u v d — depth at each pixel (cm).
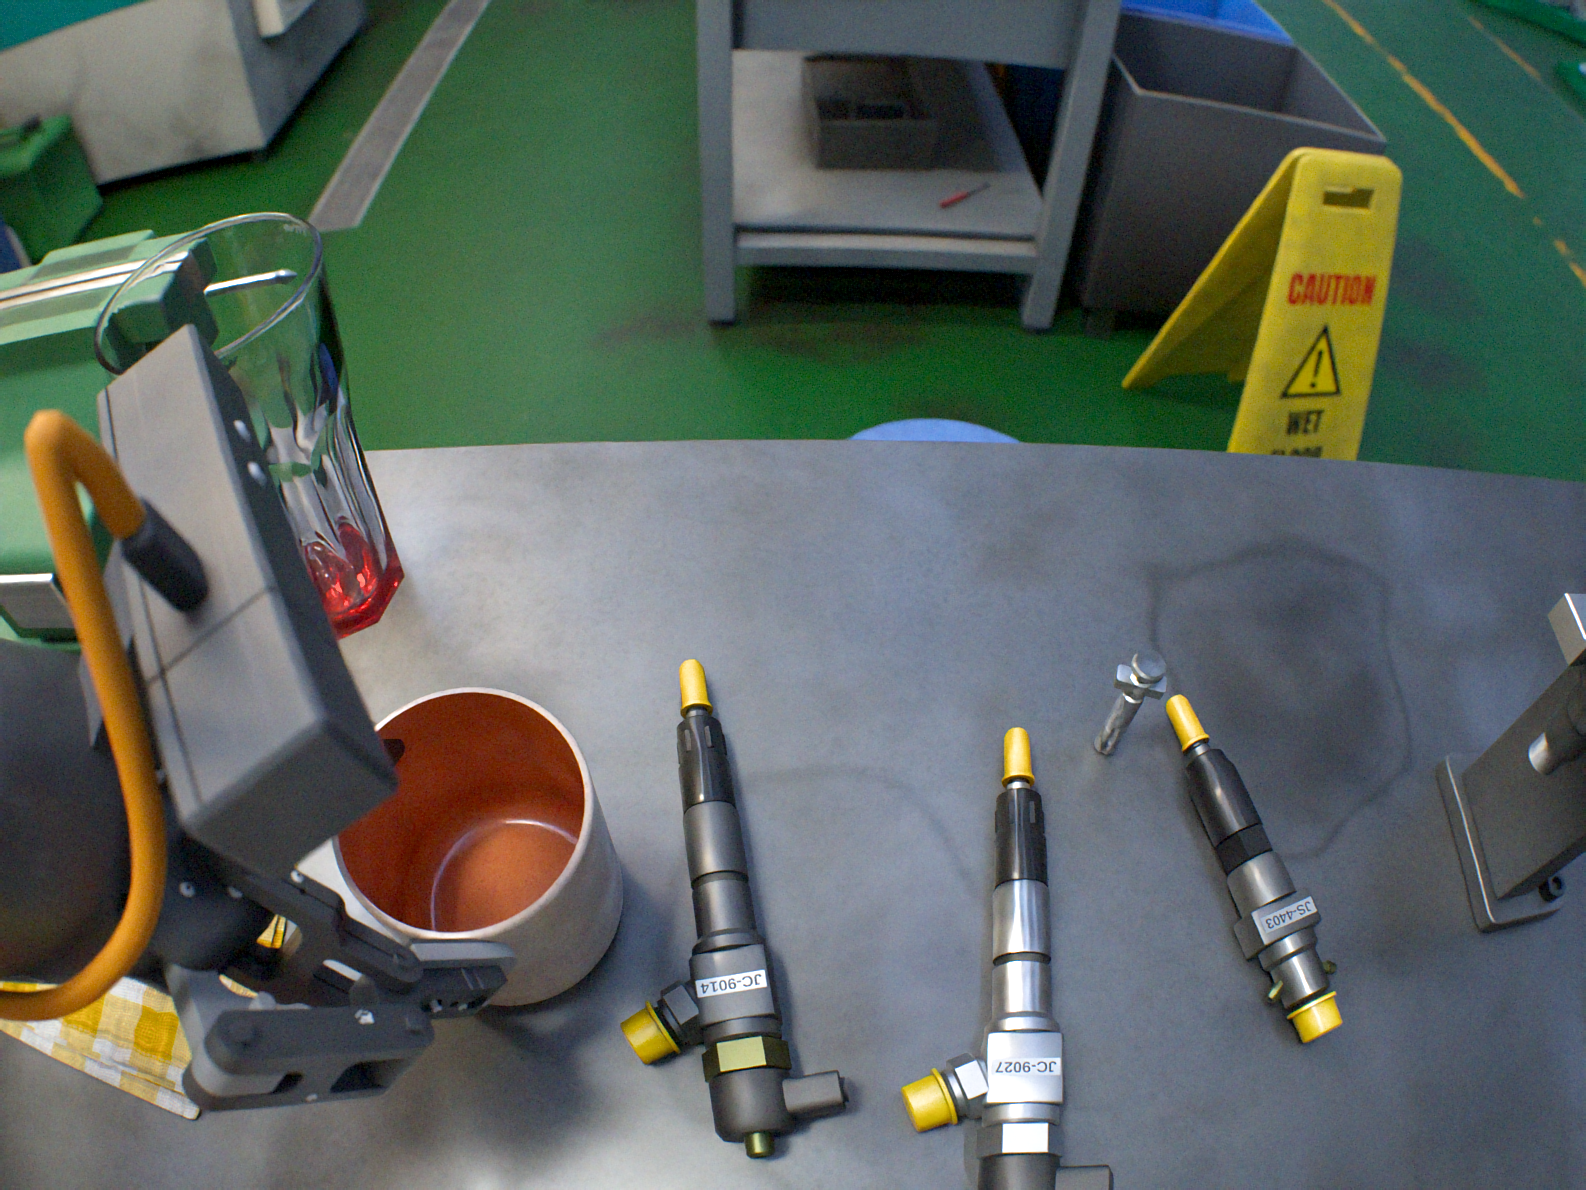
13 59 177.1
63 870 15.5
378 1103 29.8
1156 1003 32.6
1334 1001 30.7
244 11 191.4
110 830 16.5
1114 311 177.2
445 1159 28.9
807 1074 31.3
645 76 243.4
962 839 36.2
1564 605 26.1
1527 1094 29.2
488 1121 29.8
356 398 169.6
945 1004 32.7
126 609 15.9
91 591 12.7
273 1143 28.5
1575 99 332.4
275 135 233.2
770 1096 28.4
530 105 234.3
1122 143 147.2
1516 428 178.0
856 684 39.9
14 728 15.2
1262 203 126.6
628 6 275.8
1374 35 321.0
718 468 46.2
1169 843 36.1
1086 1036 32.0
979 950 33.8
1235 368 172.5
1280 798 37.2
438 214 204.1
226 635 14.5
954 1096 29.3
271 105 216.7
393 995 22.1
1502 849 33.1
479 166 216.0
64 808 15.7
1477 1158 28.0
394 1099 29.9
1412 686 40.3
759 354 176.4
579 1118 30.1
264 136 216.1
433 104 237.4
